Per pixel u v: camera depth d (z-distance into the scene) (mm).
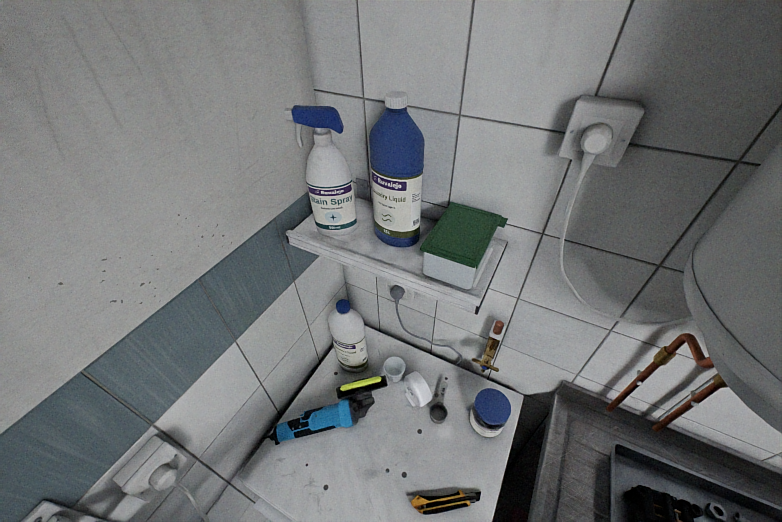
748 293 319
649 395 820
